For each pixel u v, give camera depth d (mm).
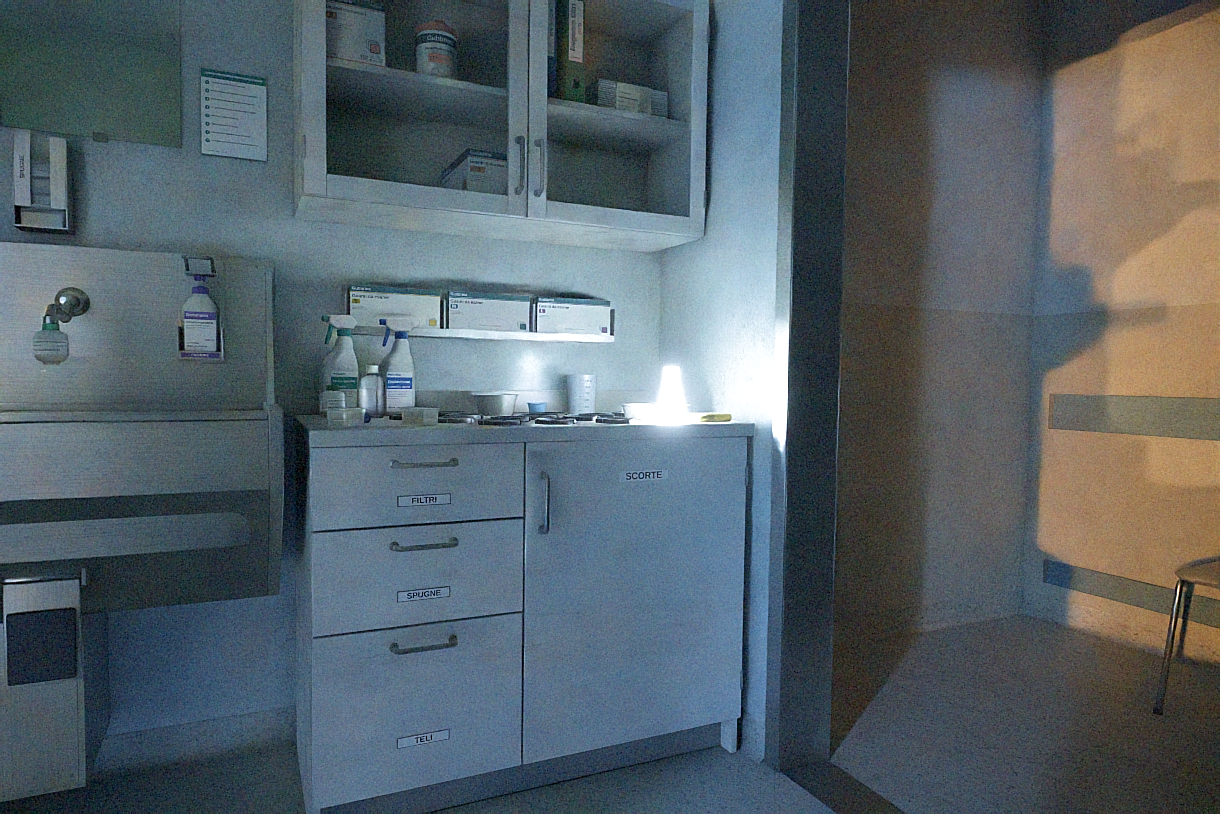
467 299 2169
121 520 1457
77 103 1809
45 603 1487
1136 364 2936
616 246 2374
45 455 1368
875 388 2945
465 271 2236
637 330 2489
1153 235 2878
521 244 2306
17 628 1461
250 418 1509
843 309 2858
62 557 1426
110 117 1839
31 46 1767
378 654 1629
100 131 1831
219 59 1939
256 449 1515
